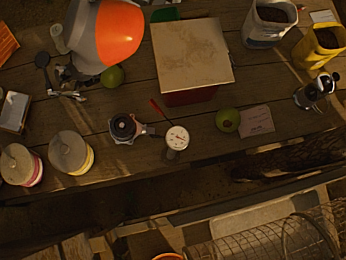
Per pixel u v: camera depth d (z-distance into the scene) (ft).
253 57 3.492
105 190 5.070
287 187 2.985
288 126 3.426
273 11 3.164
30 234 4.439
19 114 2.503
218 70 2.604
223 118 2.960
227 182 5.753
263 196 2.661
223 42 2.680
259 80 3.447
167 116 3.046
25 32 2.743
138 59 3.082
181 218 2.470
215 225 3.996
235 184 5.788
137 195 5.220
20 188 2.435
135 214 5.138
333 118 3.638
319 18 3.936
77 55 1.902
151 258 3.665
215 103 3.229
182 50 2.547
